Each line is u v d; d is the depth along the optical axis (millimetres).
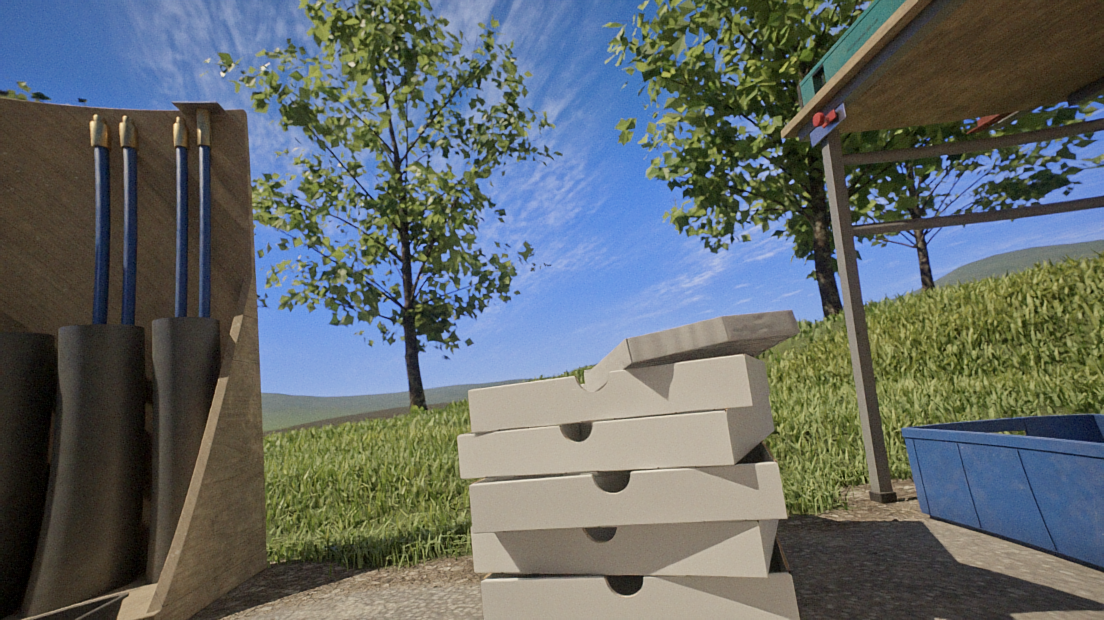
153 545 1018
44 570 1002
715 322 634
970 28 955
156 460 1038
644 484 618
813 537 912
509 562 694
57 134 1221
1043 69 1141
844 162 1146
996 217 1159
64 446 1027
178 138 1209
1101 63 1176
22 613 1003
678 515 605
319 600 879
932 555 784
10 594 1046
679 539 615
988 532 861
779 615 585
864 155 1147
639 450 631
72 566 1003
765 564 582
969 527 890
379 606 813
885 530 914
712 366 619
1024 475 785
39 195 1201
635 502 619
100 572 1016
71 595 999
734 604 598
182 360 1059
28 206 1197
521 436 701
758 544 583
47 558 1004
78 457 1024
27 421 1062
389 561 1066
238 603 928
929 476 940
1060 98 1282
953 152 1167
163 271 1194
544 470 683
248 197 1229
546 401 693
